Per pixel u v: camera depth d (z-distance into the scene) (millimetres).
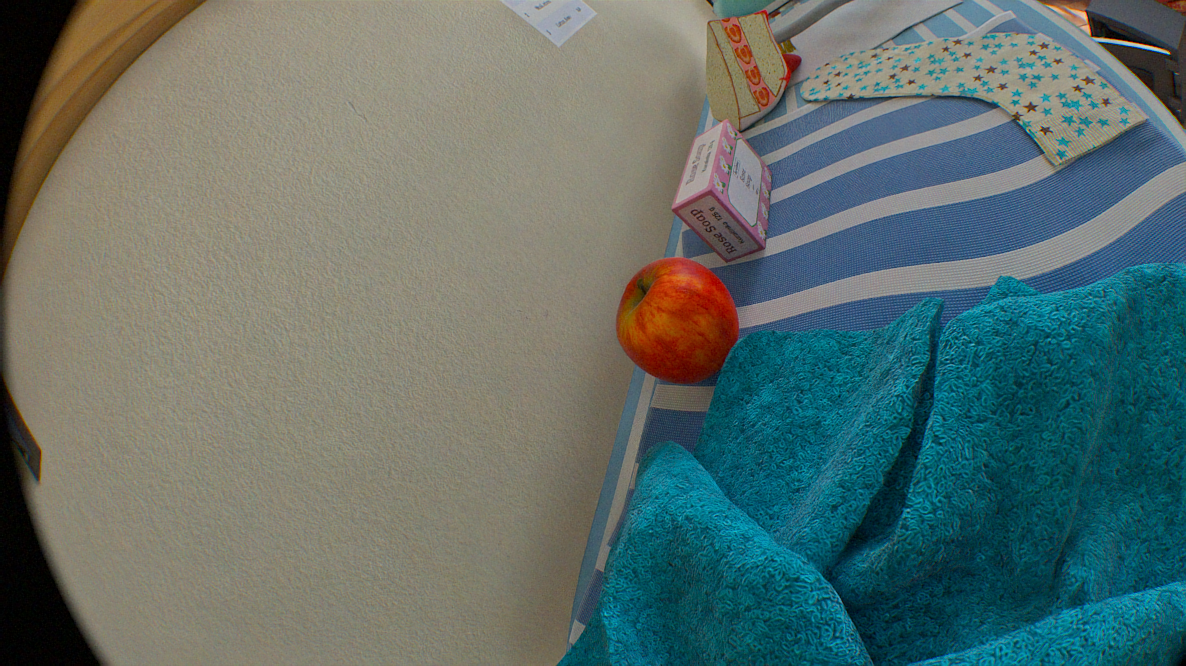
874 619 91
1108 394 55
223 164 135
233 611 85
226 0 115
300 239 171
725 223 233
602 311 316
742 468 168
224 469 114
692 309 186
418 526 182
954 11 198
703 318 187
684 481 149
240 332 138
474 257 251
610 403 299
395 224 216
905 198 177
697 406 217
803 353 175
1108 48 363
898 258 165
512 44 315
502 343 251
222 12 116
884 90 222
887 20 262
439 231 237
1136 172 65
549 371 270
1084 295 63
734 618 94
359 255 197
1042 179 112
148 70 74
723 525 119
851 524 100
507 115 295
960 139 160
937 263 147
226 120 135
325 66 188
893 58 230
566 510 249
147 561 52
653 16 530
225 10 117
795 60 323
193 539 85
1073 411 57
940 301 115
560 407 269
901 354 121
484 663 173
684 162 457
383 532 167
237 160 142
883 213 184
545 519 237
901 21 246
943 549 75
